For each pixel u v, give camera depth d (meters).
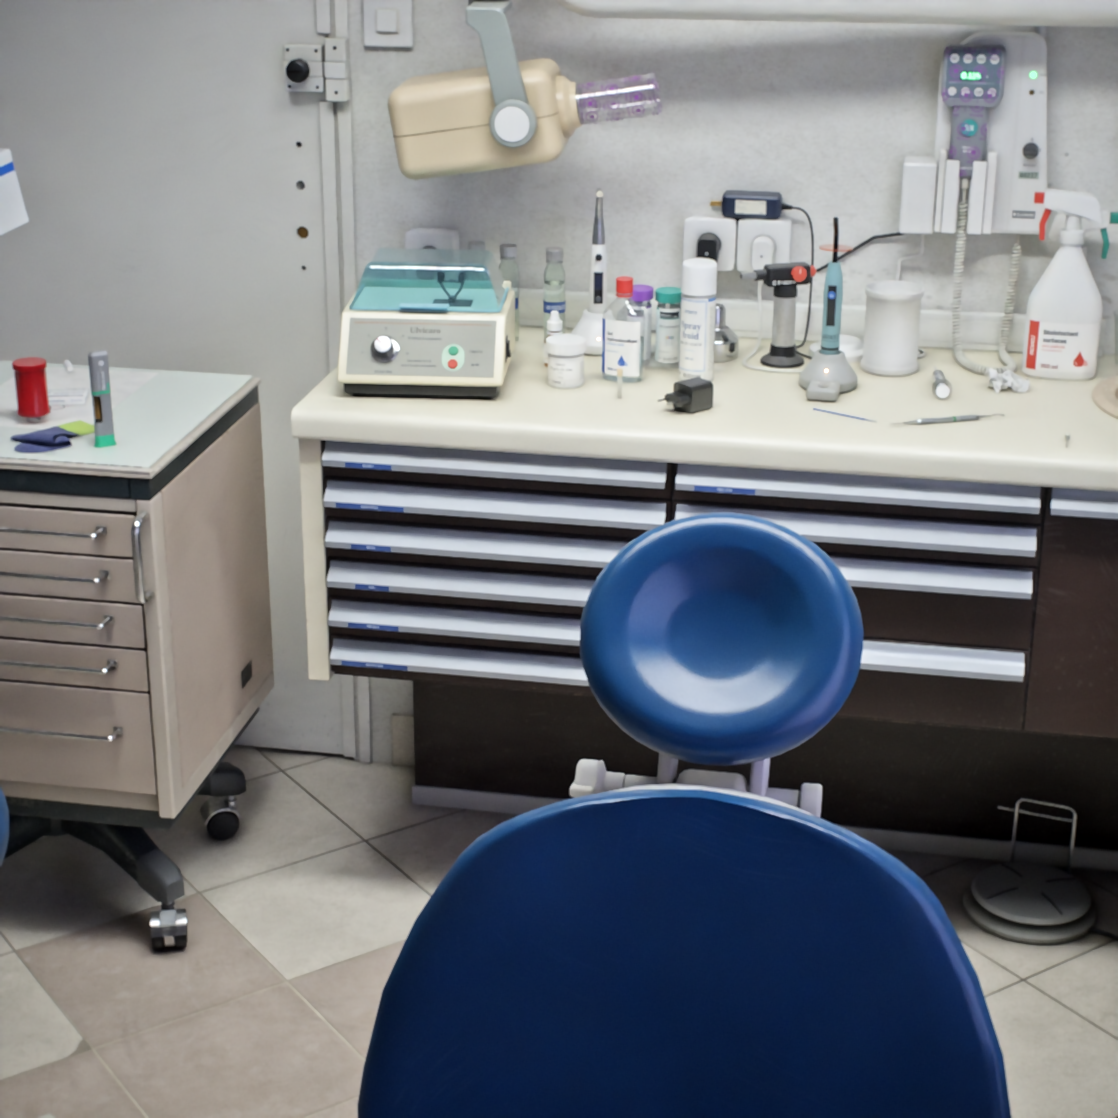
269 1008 2.933
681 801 1.624
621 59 3.124
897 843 3.358
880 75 3.061
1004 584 2.762
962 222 3.057
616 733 3.388
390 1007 1.674
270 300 3.371
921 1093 1.607
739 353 3.140
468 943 1.661
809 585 1.688
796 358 3.075
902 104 3.070
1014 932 3.106
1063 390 2.966
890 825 3.356
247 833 3.406
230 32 3.221
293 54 3.191
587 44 3.125
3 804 2.188
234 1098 2.737
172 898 3.054
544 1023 1.660
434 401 2.900
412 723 3.596
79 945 3.085
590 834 1.639
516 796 3.460
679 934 1.637
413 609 2.953
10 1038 2.862
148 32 3.246
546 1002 1.658
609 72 3.134
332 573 2.946
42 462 2.768
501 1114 1.676
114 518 2.779
